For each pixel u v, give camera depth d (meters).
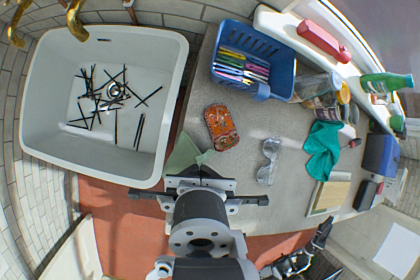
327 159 0.467
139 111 0.645
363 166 0.547
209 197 0.145
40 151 0.329
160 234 1.367
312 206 0.492
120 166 0.457
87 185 1.175
